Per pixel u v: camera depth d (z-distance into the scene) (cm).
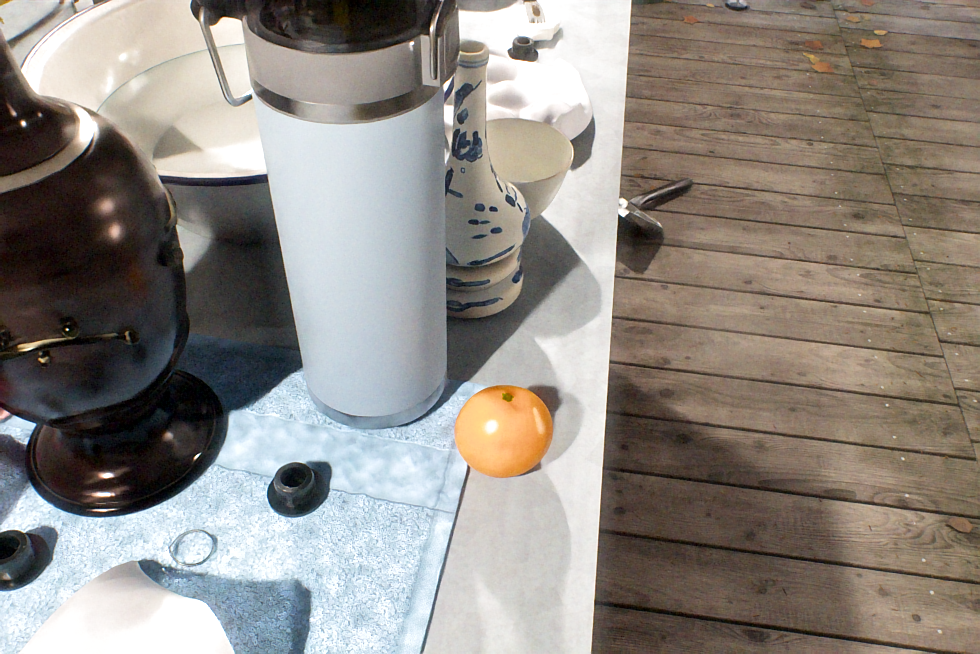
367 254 37.9
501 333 54.0
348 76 31.8
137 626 33.7
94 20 61.0
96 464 43.4
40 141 32.0
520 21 82.0
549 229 61.5
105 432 41.4
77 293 33.1
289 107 33.1
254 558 41.9
